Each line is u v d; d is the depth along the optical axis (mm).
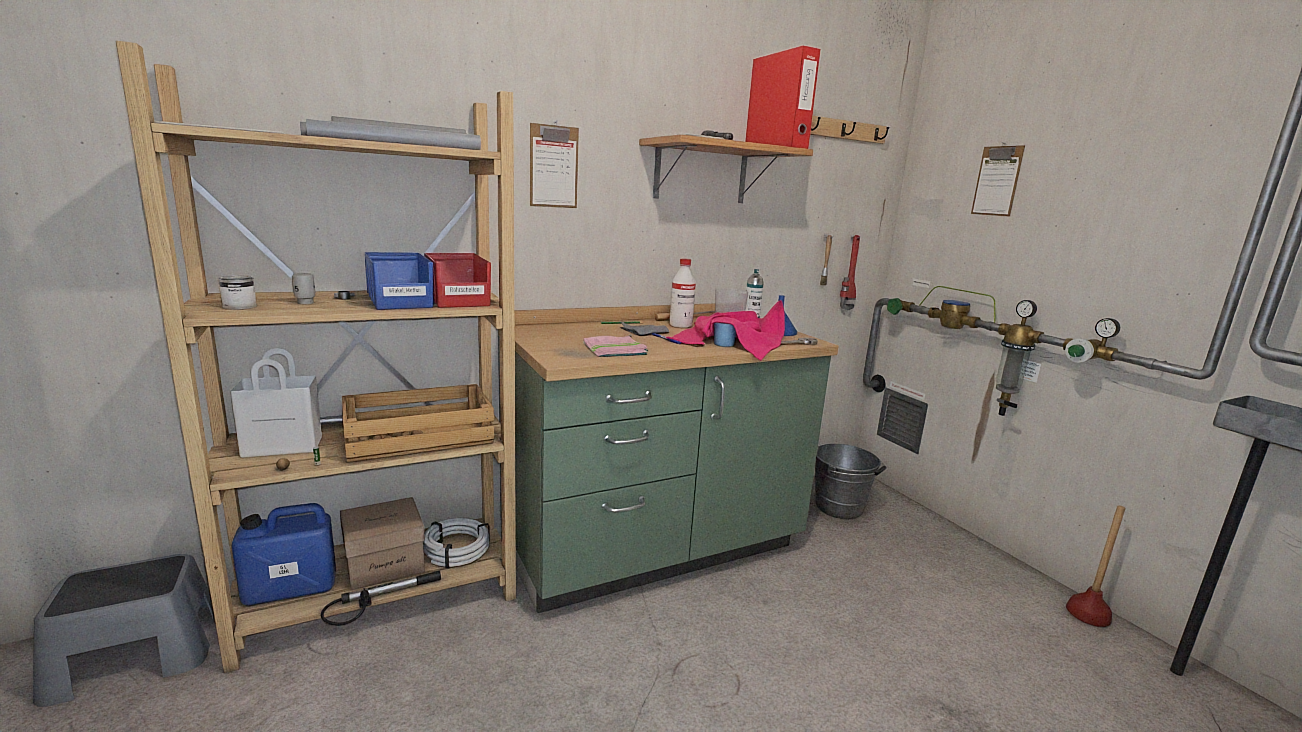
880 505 2764
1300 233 1561
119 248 1563
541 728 1524
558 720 1550
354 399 1821
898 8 2478
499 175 1619
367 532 1806
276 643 1744
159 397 1690
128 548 1757
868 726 1589
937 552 2414
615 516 1881
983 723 1621
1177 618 1946
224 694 1565
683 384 1860
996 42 2322
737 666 1765
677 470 1943
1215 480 1833
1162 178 1892
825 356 2106
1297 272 1642
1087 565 2176
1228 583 1824
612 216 2158
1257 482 1748
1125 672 1835
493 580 2078
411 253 1805
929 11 2555
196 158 1584
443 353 2018
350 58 1676
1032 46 2206
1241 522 1786
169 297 1349
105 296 1576
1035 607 2113
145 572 1674
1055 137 2160
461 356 2048
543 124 1956
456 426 1905
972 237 2471
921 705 1667
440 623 1862
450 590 2014
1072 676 1806
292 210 1712
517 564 2133
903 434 2861
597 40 1966
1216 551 1729
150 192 1285
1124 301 2009
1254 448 1639
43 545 1662
